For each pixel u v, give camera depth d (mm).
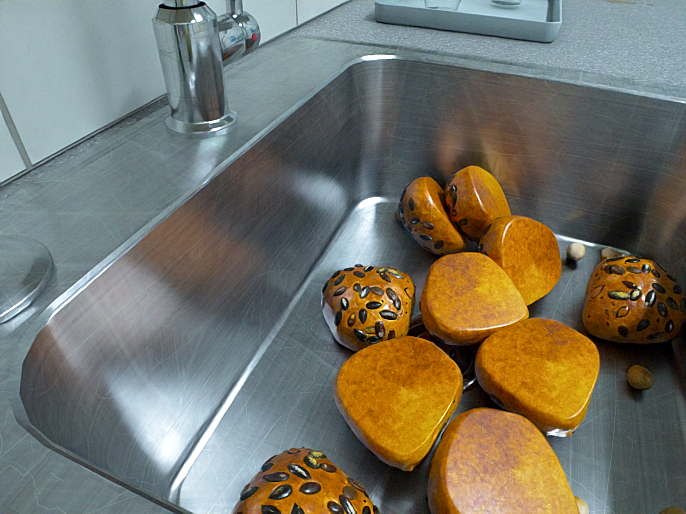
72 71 295
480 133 492
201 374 313
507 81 453
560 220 511
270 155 344
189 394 304
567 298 444
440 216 452
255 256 353
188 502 292
